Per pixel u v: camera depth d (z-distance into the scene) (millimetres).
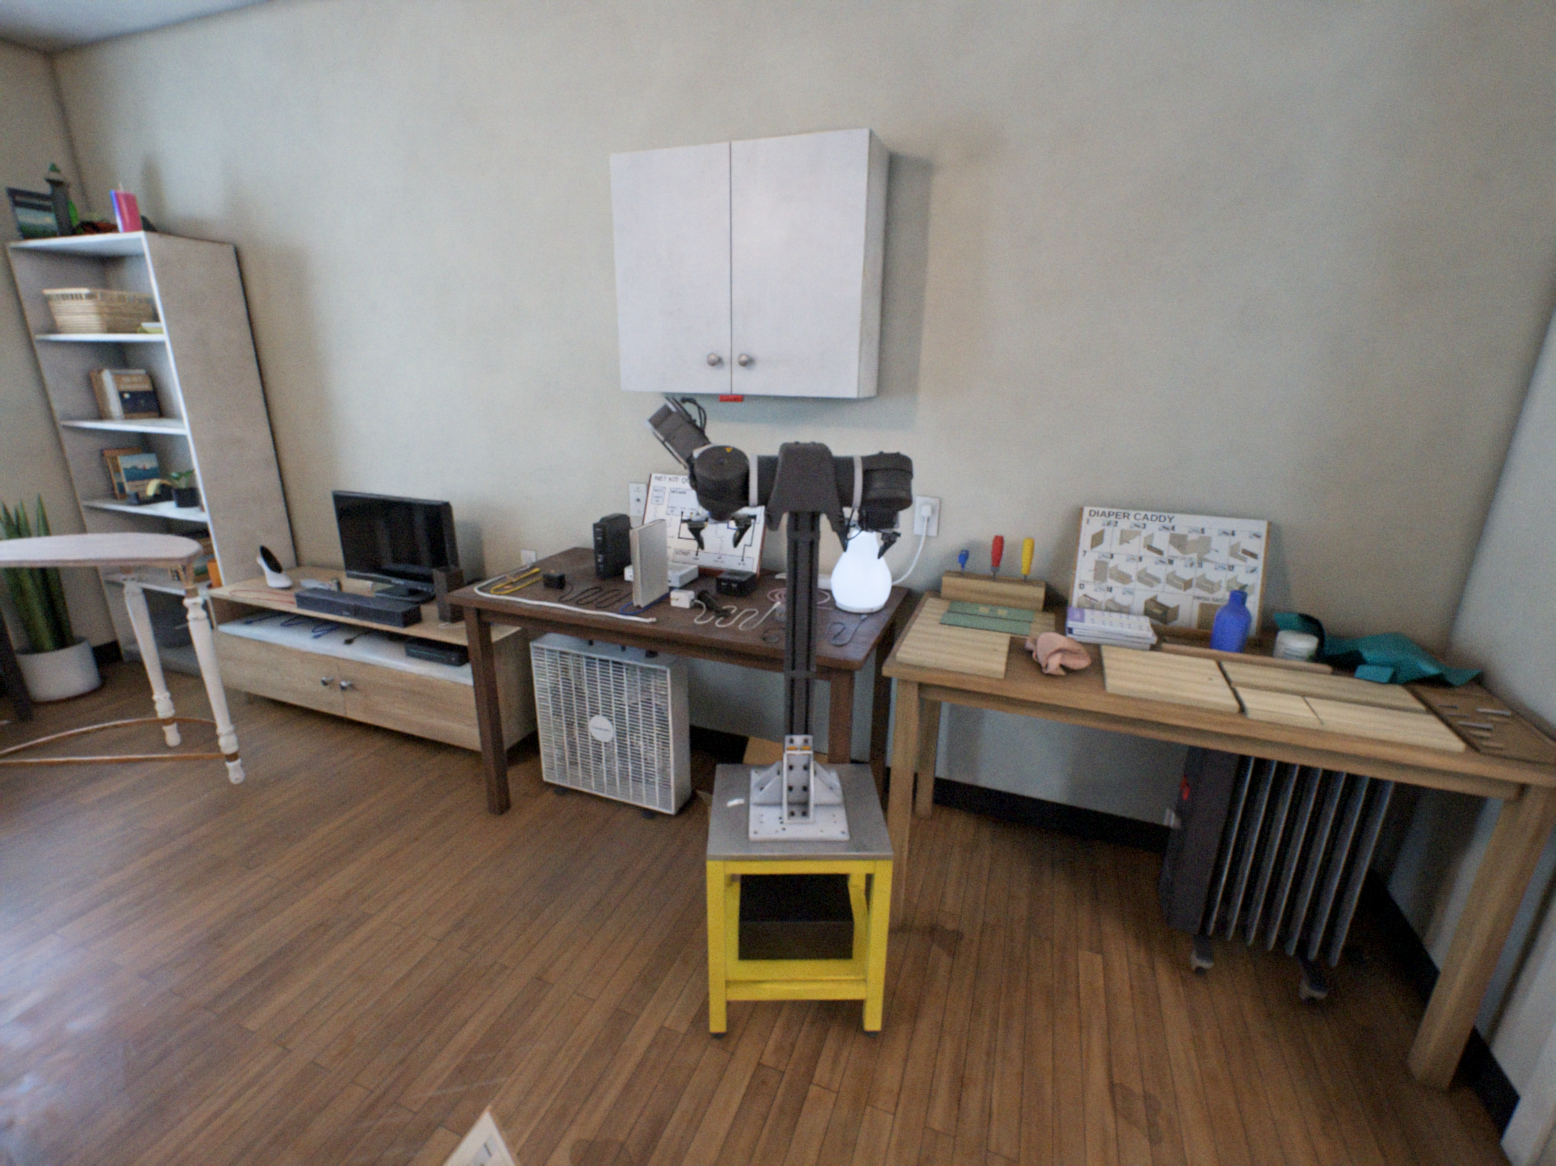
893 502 1280
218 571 2924
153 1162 1238
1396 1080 1415
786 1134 1299
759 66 1880
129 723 2514
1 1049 1435
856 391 1803
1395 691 1428
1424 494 1617
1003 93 1699
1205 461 1757
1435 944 1582
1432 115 1444
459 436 2593
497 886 1901
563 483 2482
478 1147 1027
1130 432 1799
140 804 2226
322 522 2989
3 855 1990
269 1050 1442
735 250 1816
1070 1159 1265
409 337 2552
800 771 1450
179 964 1642
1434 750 1234
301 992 1575
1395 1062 1452
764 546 2264
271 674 2678
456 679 2348
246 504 2867
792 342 1828
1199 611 1745
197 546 2208
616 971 1641
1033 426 1878
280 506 2997
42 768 2411
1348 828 1487
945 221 1820
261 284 2743
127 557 2080
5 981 1591
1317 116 1507
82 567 3106
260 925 1759
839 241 1718
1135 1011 1559
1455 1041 1361
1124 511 1826
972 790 2230
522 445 2501
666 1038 1480
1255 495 1738
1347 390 1616
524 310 2347
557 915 1805
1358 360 1594
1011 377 1865
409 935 1735
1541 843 1222
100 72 2745
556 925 1773
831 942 1485
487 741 2123
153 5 2419
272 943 1705
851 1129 1309
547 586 2052
